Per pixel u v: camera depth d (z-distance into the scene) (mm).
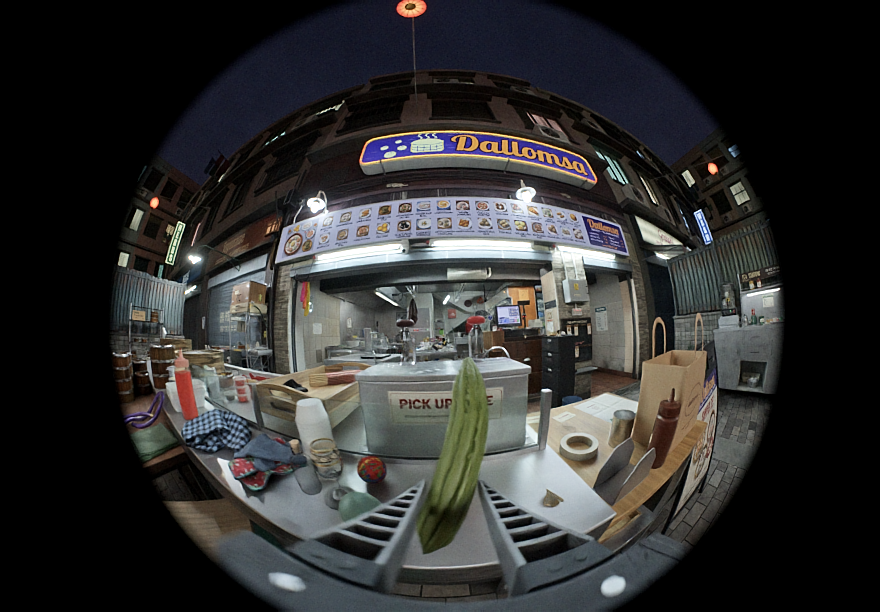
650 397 264
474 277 3090
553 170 2147
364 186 2259
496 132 2186
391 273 3229
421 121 2469
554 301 2249
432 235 2089
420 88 2448
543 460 263
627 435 276
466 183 2315
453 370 361
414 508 68
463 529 138
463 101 2698
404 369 386
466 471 105
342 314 4121
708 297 903
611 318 2942
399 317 6396
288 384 441
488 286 5931
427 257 2163
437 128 2141
